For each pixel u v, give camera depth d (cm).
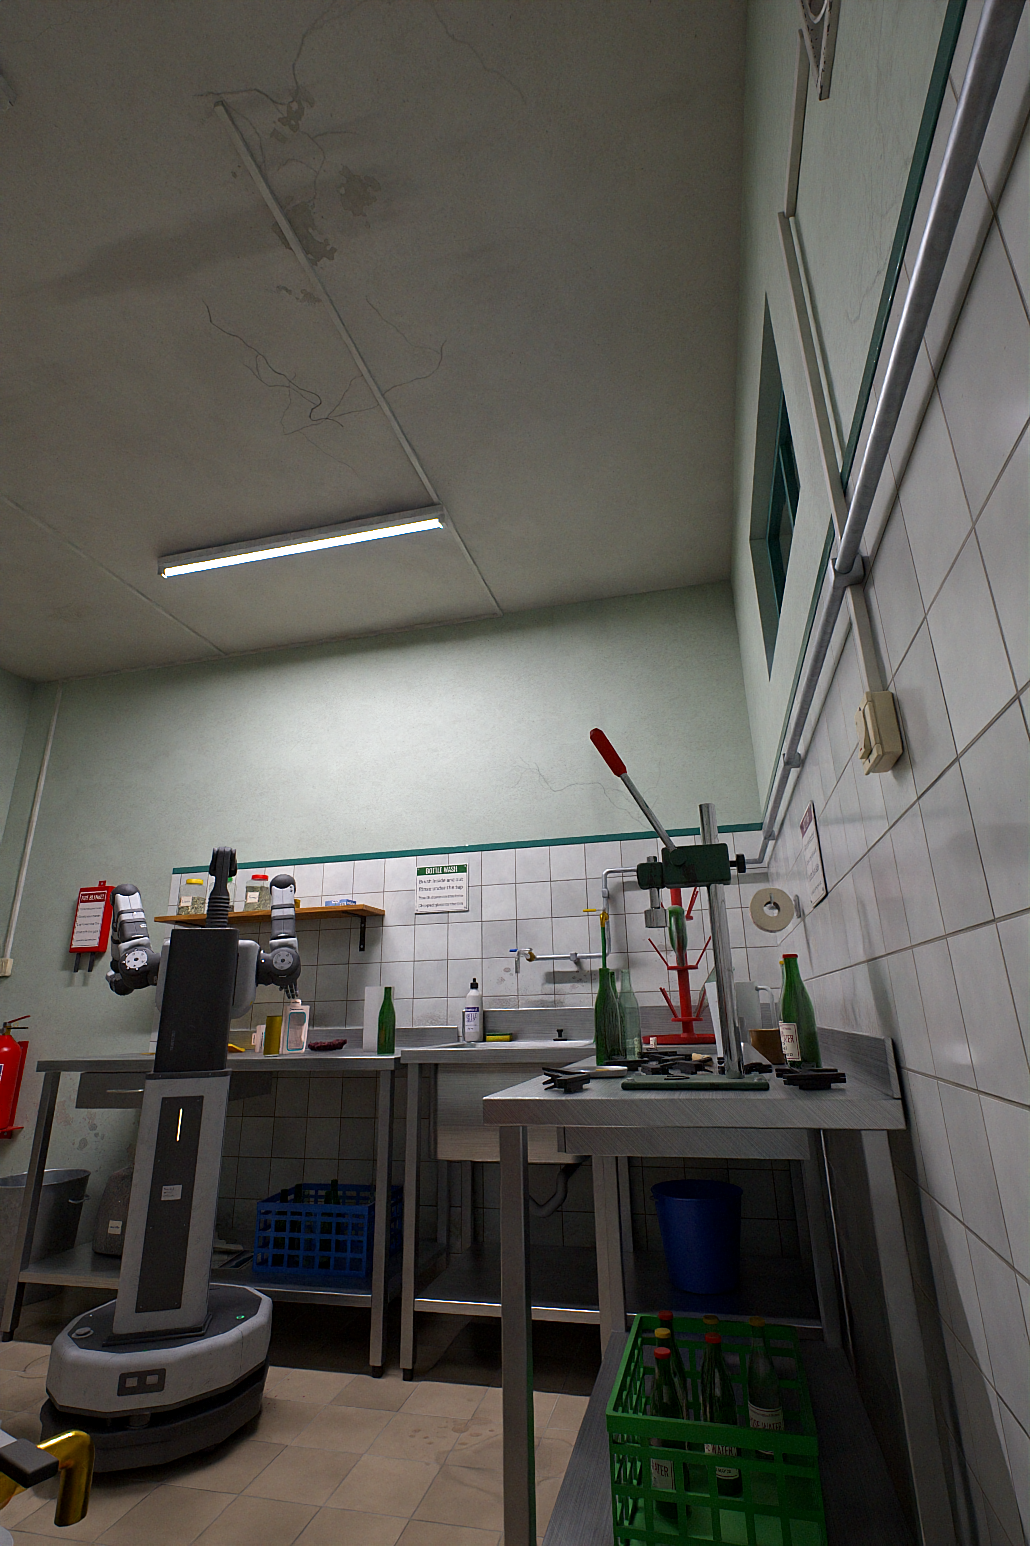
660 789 308.0
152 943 344.8
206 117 156.6
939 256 54.8
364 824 336.9
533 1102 113.4
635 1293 215.6
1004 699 57.4
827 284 101.7
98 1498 161.1
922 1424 92.4
